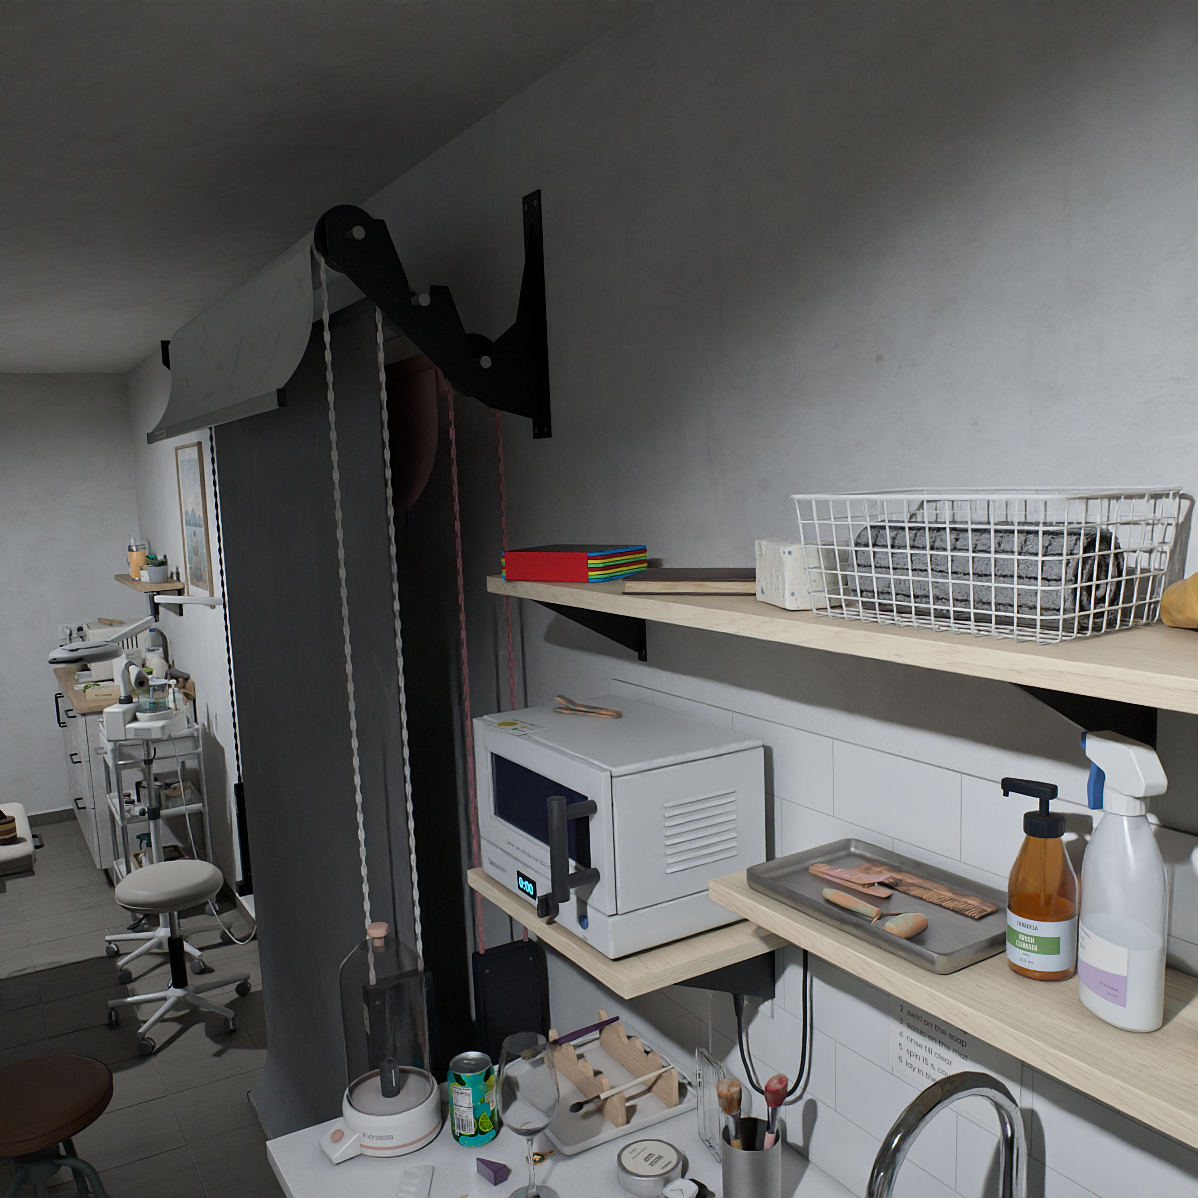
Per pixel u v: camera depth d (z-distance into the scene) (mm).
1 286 3343
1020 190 1037
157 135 1991
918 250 1153
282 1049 3065
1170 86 898
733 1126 1319
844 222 1242
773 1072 1504
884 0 1155
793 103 1293
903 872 1214
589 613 1641
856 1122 1363
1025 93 1020
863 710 1295
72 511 5959
